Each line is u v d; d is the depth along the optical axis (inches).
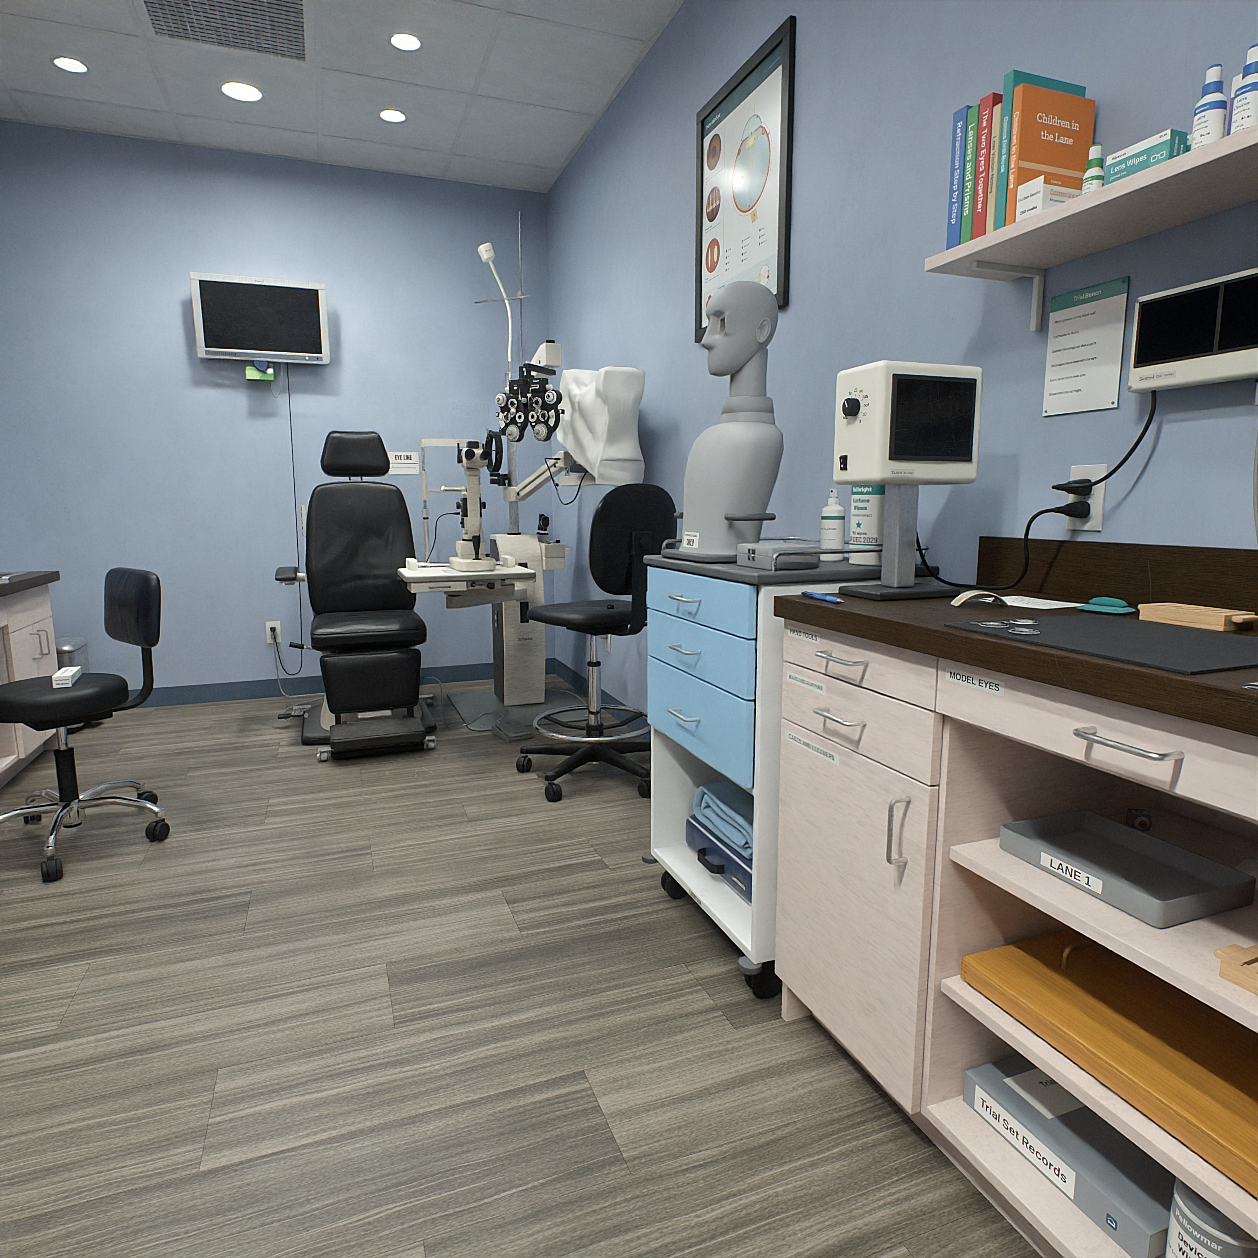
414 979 68.21
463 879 86.30
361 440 147.87
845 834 52.20
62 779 94.55
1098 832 46.04
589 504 158.10
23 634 118.15
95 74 124.89
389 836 97.54
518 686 157.63
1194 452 47.95
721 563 67.13
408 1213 45.71
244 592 163.54
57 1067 57.72
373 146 150.60
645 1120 52.52
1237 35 44.42
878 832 48.96
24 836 98.04
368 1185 47.61
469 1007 64.38
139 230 148.47
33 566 150.11
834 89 78.16
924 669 44.30
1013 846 43.65
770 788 61.09
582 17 110.87
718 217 100.82
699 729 68.33
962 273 57.75
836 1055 58.59
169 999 65.60
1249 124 38.67
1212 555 46.57
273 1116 53.01
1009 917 47.62
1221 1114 34.02
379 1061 58.19
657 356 122.42
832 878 53.90
